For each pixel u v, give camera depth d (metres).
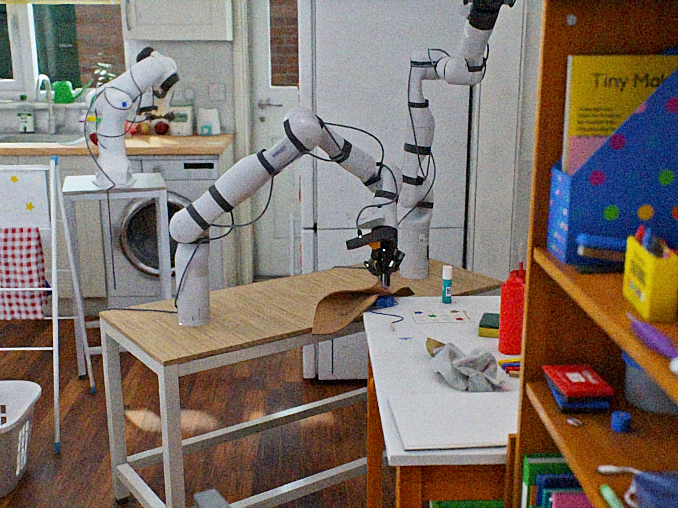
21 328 4.179
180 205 4.140
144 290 4.298
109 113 3.406
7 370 3.652
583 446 1.134
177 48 4.528
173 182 4.157
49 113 4.522
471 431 1.496
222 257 4.267
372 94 3.161
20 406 2.858
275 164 2.186
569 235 1.180
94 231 4.191
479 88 3.104
